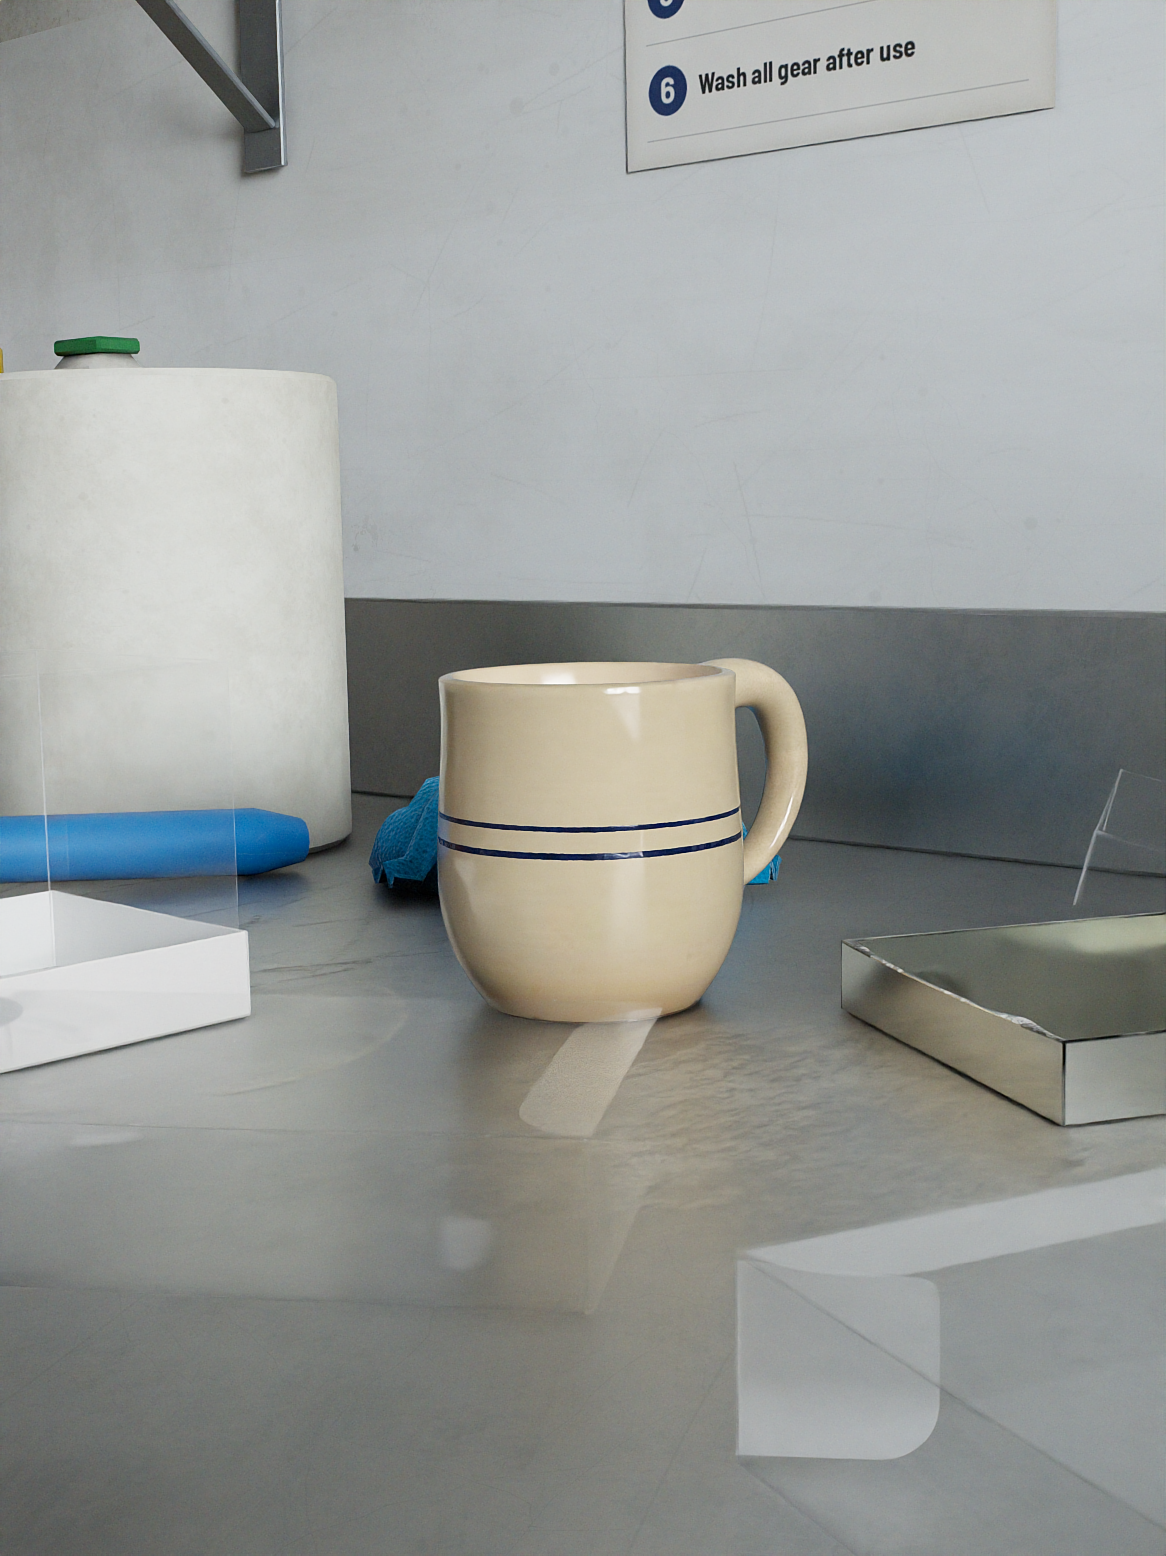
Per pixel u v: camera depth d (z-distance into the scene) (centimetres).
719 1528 29.0
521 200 96.8
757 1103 49.6
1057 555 81.2
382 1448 31.7
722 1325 36.2
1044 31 78.9
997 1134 46.8
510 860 56.0
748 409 89.8
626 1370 34.4
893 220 84.2
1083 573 80.5
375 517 105.4
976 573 83.6
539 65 95.2
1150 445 78.2
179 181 112.2
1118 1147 45.7
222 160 109.8
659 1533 28.9
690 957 57.1
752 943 67.8
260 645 83.9
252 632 83.6
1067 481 80.6
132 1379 34.4
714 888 57.1
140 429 81.0
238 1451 31.7
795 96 86.4
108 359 107.3
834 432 87.2
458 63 98.4
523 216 96.8
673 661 91.8
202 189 111.1
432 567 103.2
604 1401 33.2
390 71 101.3
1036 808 81.0
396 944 68.7
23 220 121.5
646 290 92.7
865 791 86.0
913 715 84.1
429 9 99.2
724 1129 47.6
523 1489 30.3
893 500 85.7
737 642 89.4
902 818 85.0
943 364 83.5
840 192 85.7
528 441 98.2
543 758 55.4
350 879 81.1
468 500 101.1
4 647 83.7
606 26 92.5
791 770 63.5
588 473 96.0
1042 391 80.8
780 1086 51.0
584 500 96.4
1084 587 80.6
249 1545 28.8
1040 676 80.2
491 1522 29.3
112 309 117.1
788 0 86.1
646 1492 30.1
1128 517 79.1
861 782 86.1
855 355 86.1
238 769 83.8
